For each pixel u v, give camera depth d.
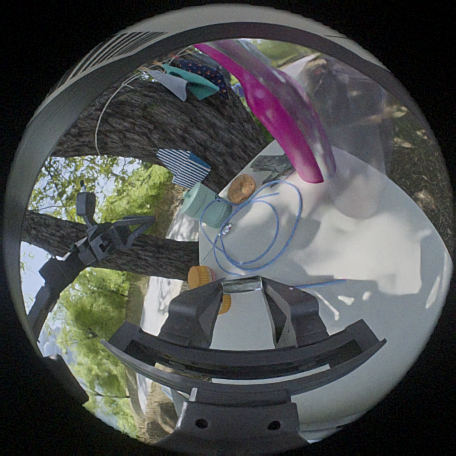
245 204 0.295
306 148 0.121
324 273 0.125
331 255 0.126
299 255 0.161
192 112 0.431
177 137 0.476
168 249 1.140
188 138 0.494
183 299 0.069
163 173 5.262
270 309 0.091
